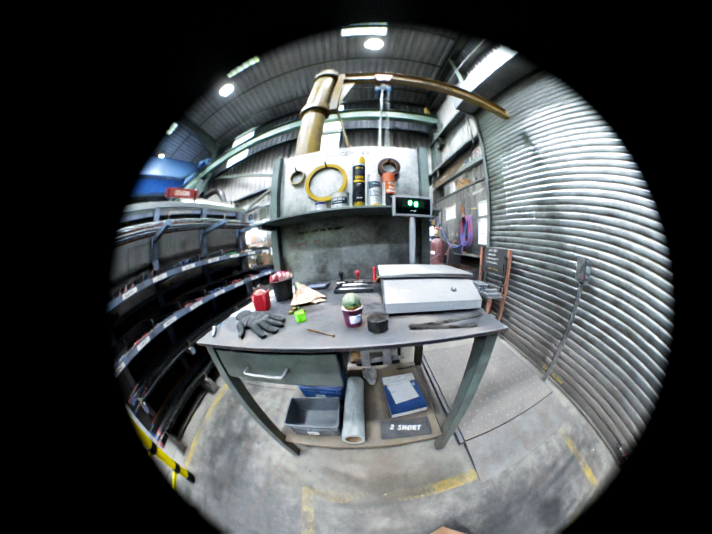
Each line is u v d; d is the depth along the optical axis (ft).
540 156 2.088
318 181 2.285
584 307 2.235
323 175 2.254
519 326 5.019
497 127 2.943
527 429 2.062
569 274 2.700
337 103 1.674
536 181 2.846
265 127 6.276
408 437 2.117
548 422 1.956
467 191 7.296
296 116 6.793
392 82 1.452
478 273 7.033
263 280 12.769
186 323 2.659
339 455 2.180
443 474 1.762
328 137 9.198
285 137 7.935
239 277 5.061
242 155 7.179
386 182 2.116
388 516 1.018
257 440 1.945
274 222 2.008
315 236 2.683
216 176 6.827
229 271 5.433
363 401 2.639
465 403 1.677
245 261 6.718
